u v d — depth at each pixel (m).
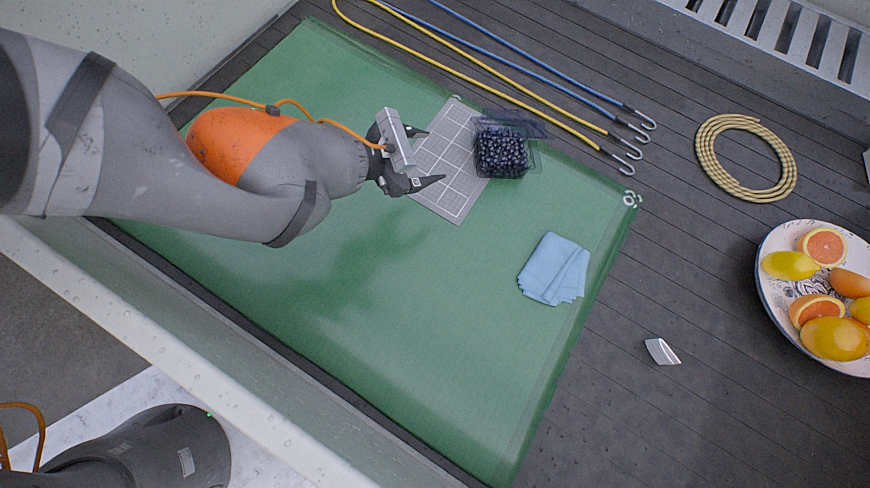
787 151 0.855
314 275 0.657
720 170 0.823
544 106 0.856
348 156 0.475
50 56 0.259
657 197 0.792
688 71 0.934
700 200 0.798
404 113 0.817
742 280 0.738
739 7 0.907
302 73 0.834
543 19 0.961
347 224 0.711
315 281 0.650
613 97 0.882
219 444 0.652
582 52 0.929
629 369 0.658
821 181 0.841
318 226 0.705
